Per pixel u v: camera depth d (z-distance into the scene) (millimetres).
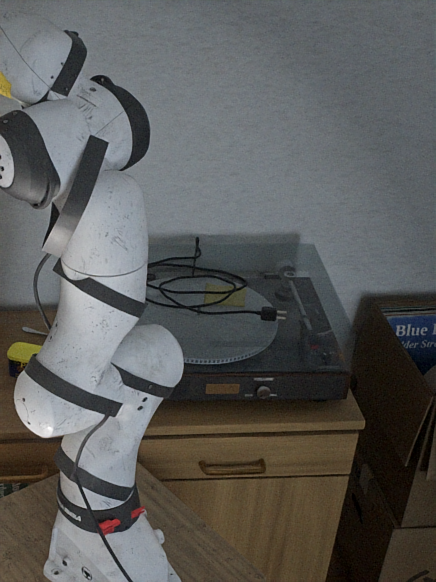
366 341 2139
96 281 1239
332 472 1873
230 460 1853
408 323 2105
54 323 1330
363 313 2211
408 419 1936
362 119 1950
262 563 2011
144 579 1467
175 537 1607
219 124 1954
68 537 1498
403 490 2012
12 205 2051
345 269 2146
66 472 1433
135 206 1205
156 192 2038
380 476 2131
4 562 1573
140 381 1353
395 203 2056
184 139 1972
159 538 1530
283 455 1847
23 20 1243
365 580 2206
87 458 1422
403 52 1873
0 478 1828
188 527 1625
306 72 1895
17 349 1940
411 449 1922
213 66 1887
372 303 2196
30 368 1329
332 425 1816
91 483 1426
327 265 2140
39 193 1215
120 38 1855
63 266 1270
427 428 1888
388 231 2093
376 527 2130
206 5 1821
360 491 2224
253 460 1853
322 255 2126
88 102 1232
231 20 1837
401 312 2111
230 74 1897
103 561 1464
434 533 2045
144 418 1400
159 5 1821
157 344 1377
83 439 1388
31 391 1317
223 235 2096
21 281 2155
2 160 1203
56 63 1216
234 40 1859
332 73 1896
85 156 1207
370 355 2117
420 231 2094
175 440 1823
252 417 1830
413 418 1917
